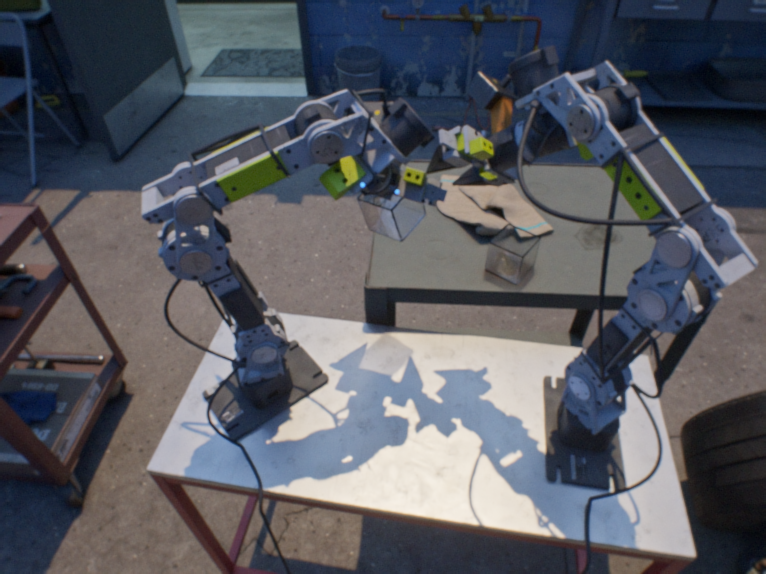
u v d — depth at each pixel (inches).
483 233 44.81
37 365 66.23
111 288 89.22
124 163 119.37
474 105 137.46
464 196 49.45
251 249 96.24
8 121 136.47
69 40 100.56
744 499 43.41
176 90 140.74
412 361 40.46
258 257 94.57
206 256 27.22
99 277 91.30
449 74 137.98
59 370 68.34
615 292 40.43
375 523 60.12
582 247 44.40
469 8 126.23
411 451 34.98
